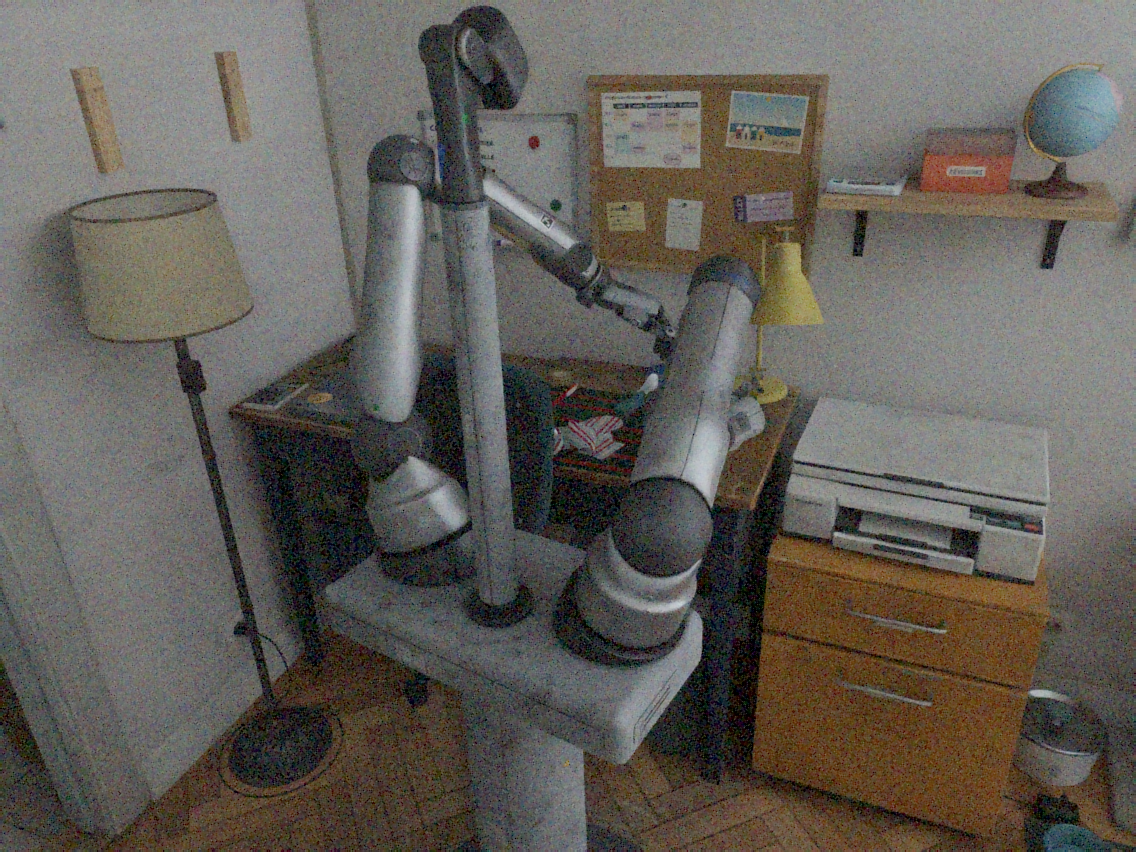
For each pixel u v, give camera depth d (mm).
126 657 1790
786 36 1652
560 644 1089
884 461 1598
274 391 1960
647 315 1448
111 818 1806
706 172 1804
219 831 1830
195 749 1992
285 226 2039
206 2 1743
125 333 1426
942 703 1585
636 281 1982
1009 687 1533
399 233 1176
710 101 1741
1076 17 1474
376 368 1170
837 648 1634
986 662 1516
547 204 1975
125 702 1805
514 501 1594
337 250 2227
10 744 2064
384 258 1176
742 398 1520
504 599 1128
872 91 1636
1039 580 1509
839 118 1677
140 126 1642
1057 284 1656
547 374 2024
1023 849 1726
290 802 1887
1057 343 1700
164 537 1835
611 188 1897
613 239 1946
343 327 2295
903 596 1522
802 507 1608
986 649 1505
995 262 1680
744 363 1967
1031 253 1650
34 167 1466
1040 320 1694
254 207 1939
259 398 1930
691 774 1910
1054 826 1720
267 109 1934
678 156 1811
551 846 1296
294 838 1807
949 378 1807
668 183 1844
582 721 1006
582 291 1355
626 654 1045
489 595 1126
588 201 1944
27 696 1672
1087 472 1783
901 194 1541
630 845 1708
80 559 1655
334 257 2220
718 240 1855
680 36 1724
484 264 935
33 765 2004
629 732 993
